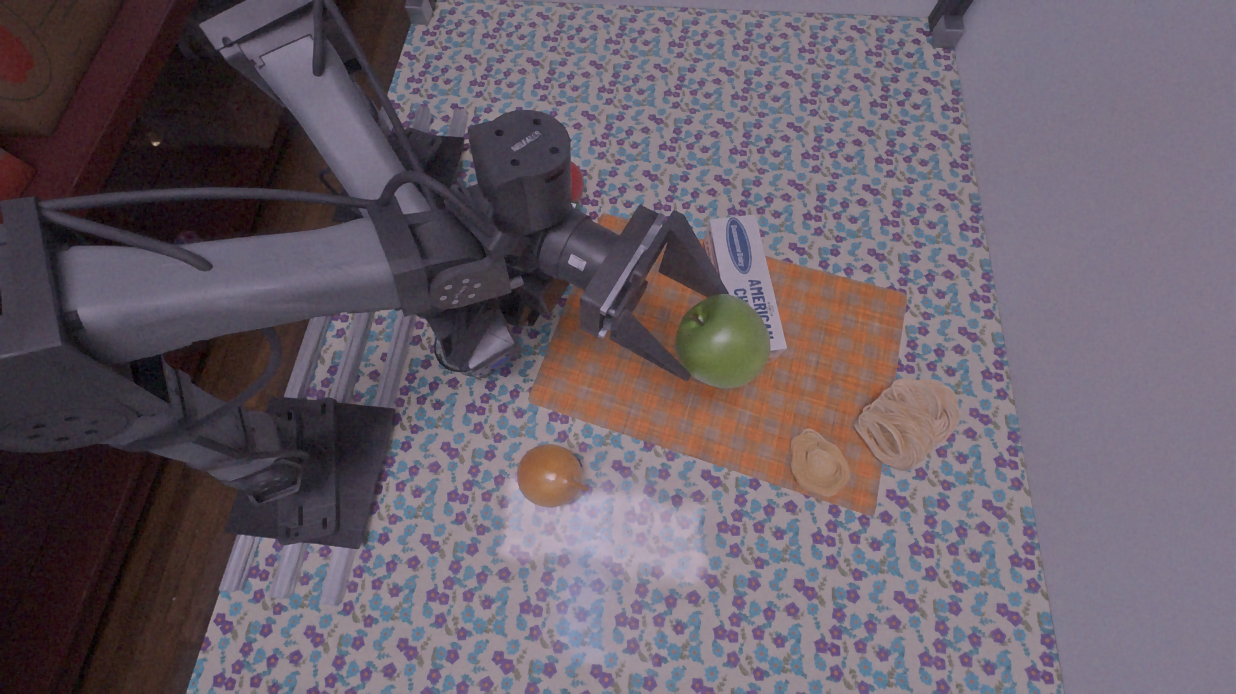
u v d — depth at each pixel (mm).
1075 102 611
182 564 1449
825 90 861
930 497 629
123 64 1083
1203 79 467
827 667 571
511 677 579
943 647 573
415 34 945
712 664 576
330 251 322
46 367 244
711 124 845
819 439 648
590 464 659
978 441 650
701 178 808
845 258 749
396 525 642
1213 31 463
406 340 721
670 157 825
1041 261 642
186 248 289
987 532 613
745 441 660
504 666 583
